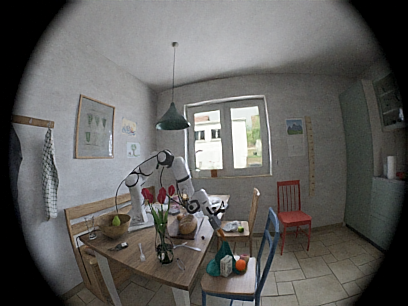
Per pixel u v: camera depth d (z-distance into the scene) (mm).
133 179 957
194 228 918
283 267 1229
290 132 1934
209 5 903
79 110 1044
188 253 676
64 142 908
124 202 1603
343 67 1445
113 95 1513
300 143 1888
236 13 987
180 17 1014
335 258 1056
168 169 2449
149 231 916
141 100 2092
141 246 710
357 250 990
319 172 1799
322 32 984
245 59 1720
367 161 1169
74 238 881
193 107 2512
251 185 2084
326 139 1773
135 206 1006
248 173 2244
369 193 1099
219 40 1370
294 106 1923
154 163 1045
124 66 1593
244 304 859
